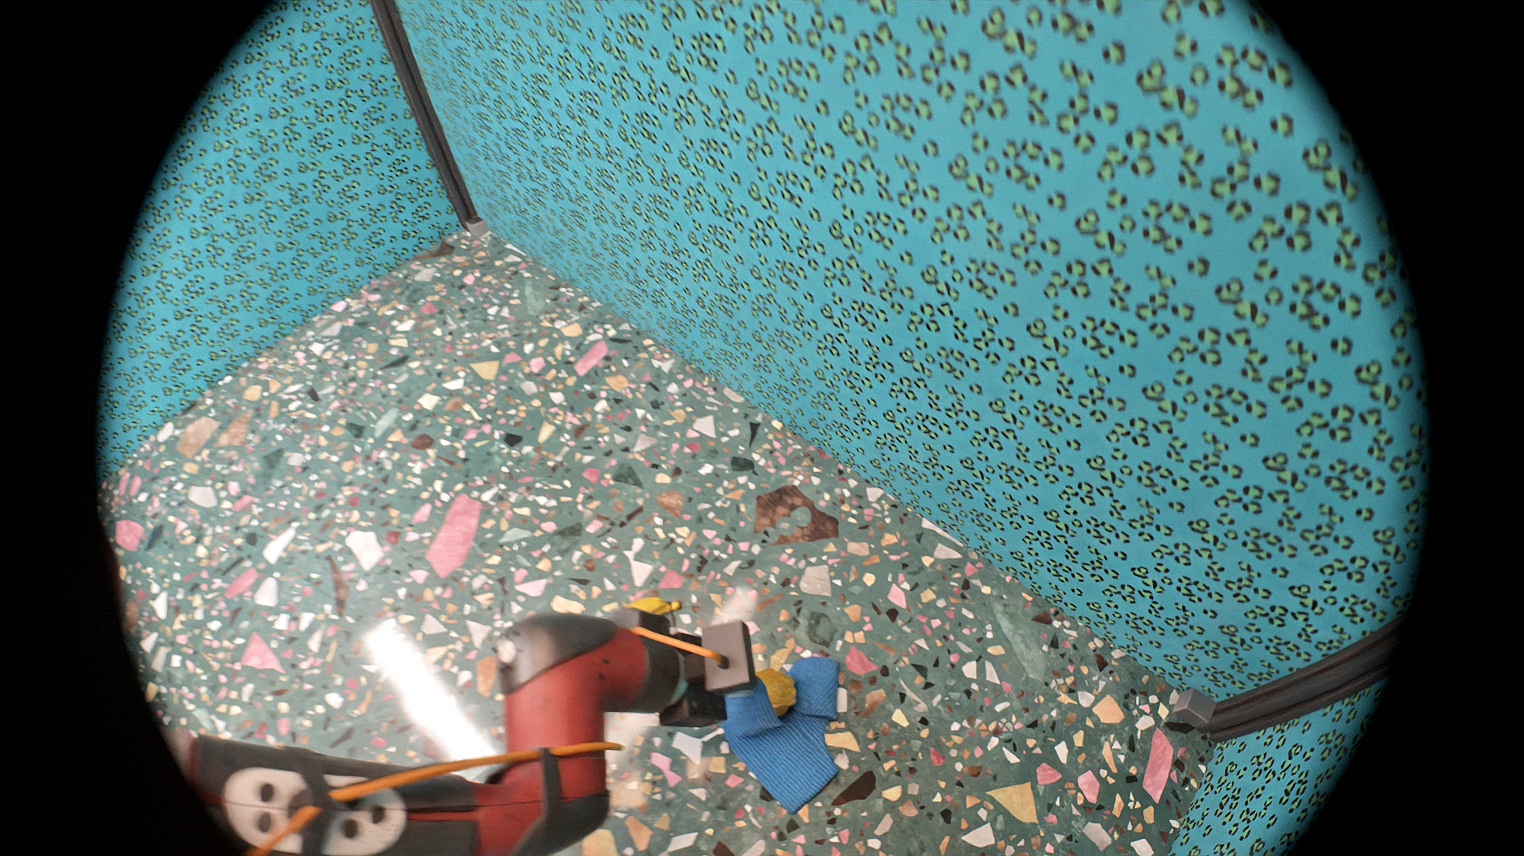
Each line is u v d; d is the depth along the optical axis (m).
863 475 0.999
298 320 1.237
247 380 1.155
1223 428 0.505
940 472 0.848
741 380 1.068
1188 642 0.713
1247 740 0.672
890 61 0.496
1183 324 0.473
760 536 0.941
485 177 1.242
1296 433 0.456
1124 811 0.699
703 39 0.613
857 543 0.933
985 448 0.750
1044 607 0.868
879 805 0.718
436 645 0.837
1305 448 0.457
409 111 1.179
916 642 0.841
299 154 1.051
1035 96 0.436
